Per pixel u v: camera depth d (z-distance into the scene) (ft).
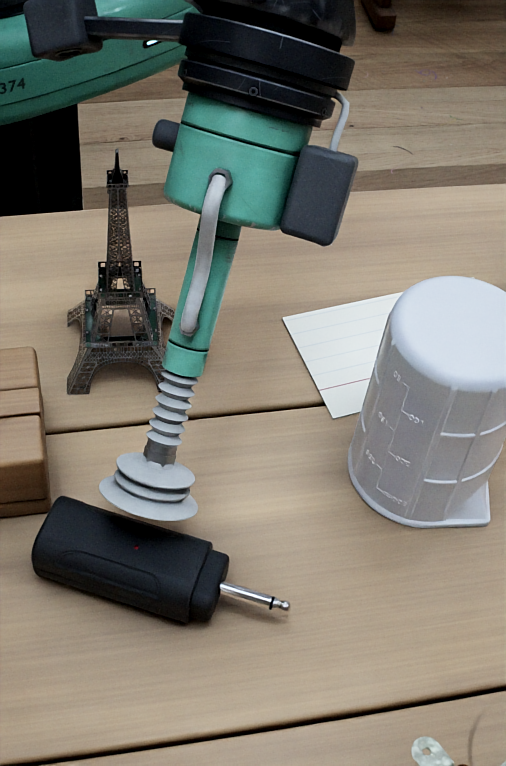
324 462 1.705
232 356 1.836
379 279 1.992
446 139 6.354
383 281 1.989
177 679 1.443
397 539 1.621
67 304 1.883
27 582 1.520
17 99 2.468
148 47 2.603
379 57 6.888
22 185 3.538
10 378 1.574
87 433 1.703
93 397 1.751
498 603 1.562
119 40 2.523
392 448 1.533
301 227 1.302
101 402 1.746
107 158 5.965
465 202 2.164
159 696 1.425
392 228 2.090
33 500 1.568
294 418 1.758
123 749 1.381
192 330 1.358
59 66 2.465
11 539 1.564
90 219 2.034
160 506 1.429
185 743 1.406
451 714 1.441
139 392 1.767
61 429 1.709
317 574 1.570
